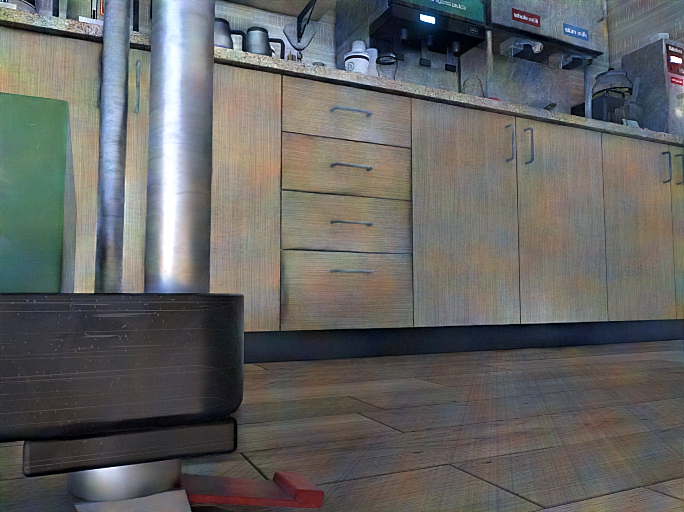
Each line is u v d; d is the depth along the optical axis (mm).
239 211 1583
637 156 2335
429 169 1873
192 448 222
